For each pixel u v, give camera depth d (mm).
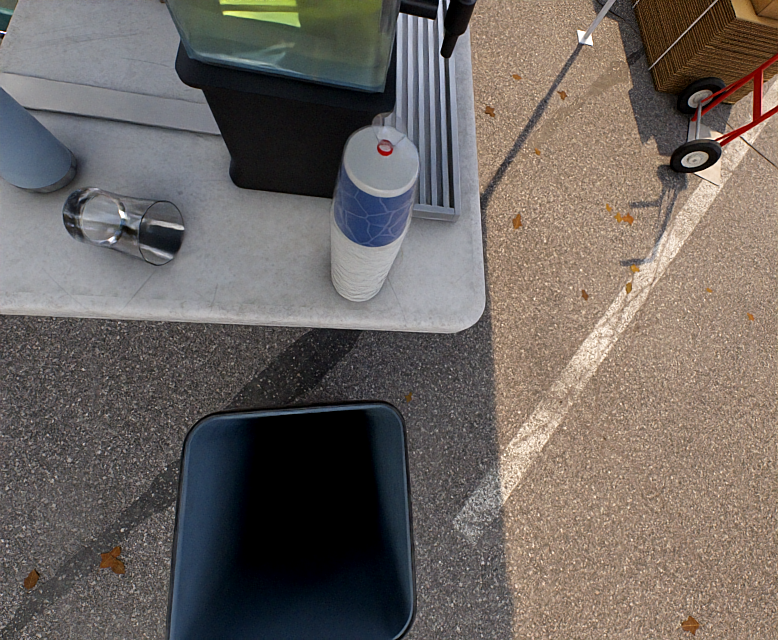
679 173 1777
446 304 523
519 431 1258
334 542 791
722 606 1247
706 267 1650
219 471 620
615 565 1206
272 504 981
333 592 613
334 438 1088
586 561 1189
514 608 1106
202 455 553
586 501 1243
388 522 668
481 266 554
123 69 513
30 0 511
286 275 485
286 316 472
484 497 1174
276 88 339
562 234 1525
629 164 1720
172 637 454
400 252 530
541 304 1412
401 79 590
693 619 1212
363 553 738
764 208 1842
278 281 481
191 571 506
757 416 1490
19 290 415
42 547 913
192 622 505
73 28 514
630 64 1920
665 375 1447
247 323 487
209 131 510
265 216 501
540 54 1791
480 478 1188
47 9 513
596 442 1308
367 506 919
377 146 237
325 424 1093
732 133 1568
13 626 865
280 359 1153
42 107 469
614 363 1412
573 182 1615
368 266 357
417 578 1072
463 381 1263
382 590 607
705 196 1773
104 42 518
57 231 440
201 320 472
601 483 1271
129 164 480
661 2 1879
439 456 1178
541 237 1497
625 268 1548
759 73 1581
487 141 1572
